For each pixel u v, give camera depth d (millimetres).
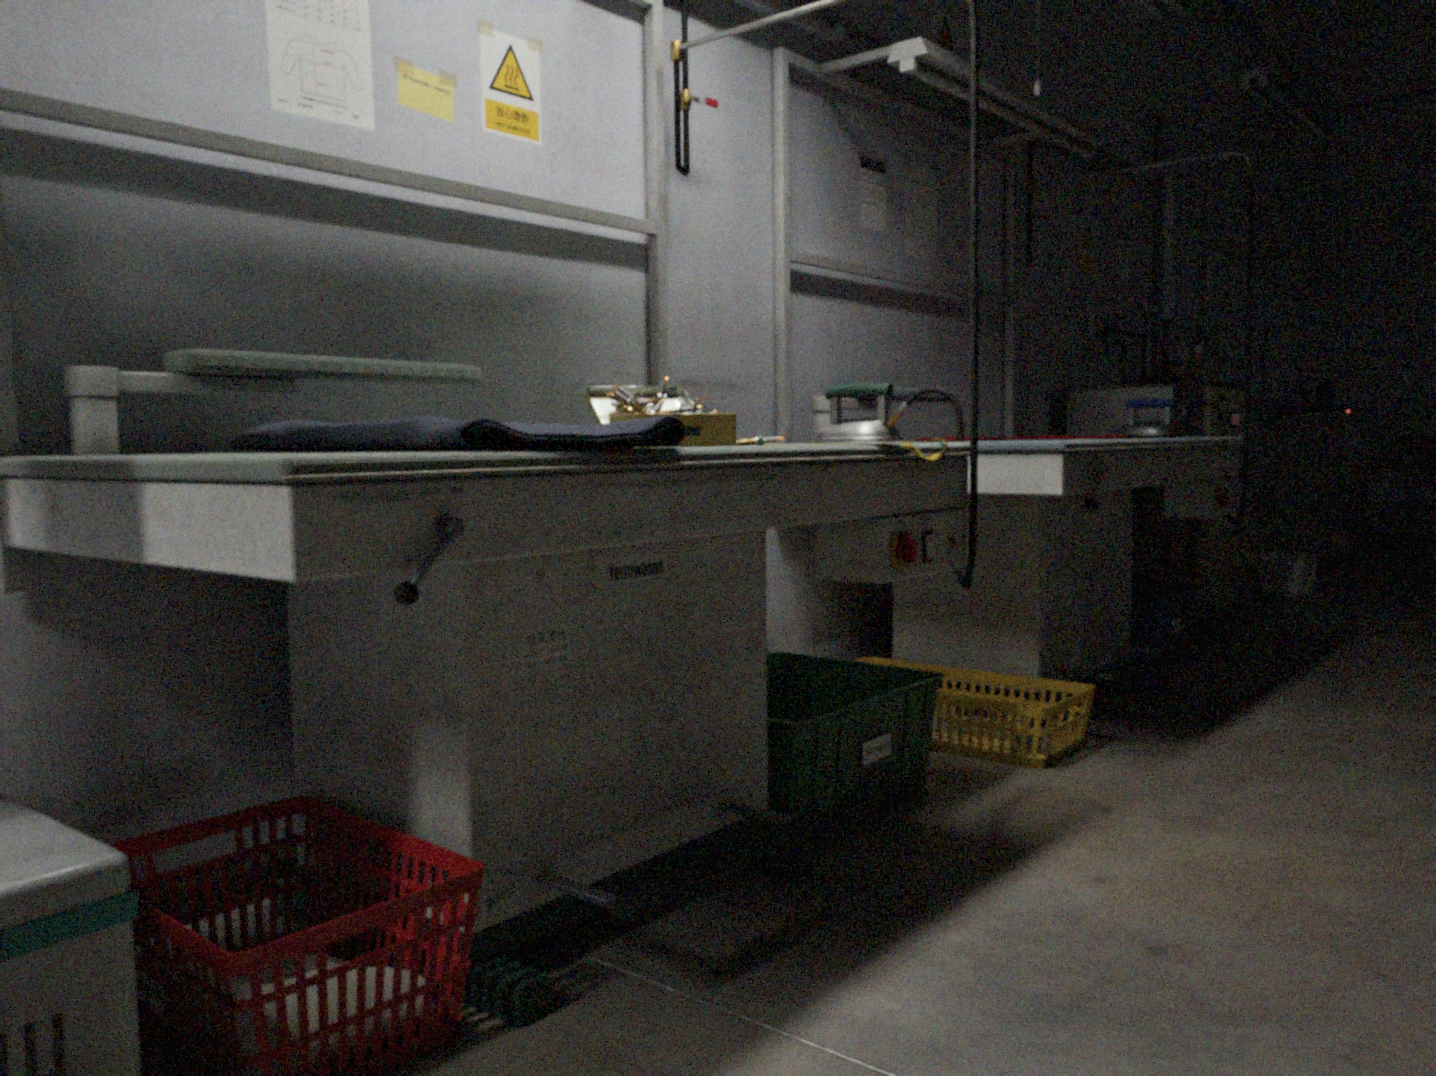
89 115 1736
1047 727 3061
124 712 1856
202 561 1276
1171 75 5570
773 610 3222
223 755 1989
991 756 2862
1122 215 5149
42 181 1730
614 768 1852
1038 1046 1522
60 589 1774
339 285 2125
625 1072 1473
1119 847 2254
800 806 2232
